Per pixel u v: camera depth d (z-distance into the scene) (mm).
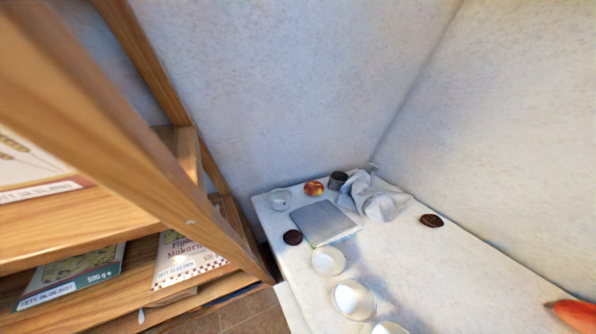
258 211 524
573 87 293
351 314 298
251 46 283
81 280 304
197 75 286
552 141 332
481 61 373
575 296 383
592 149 299
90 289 309
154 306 480
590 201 321
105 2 180
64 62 53
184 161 207
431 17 364
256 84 334
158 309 511
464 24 374
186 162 205
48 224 128
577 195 331
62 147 68
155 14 219
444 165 517
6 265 106
